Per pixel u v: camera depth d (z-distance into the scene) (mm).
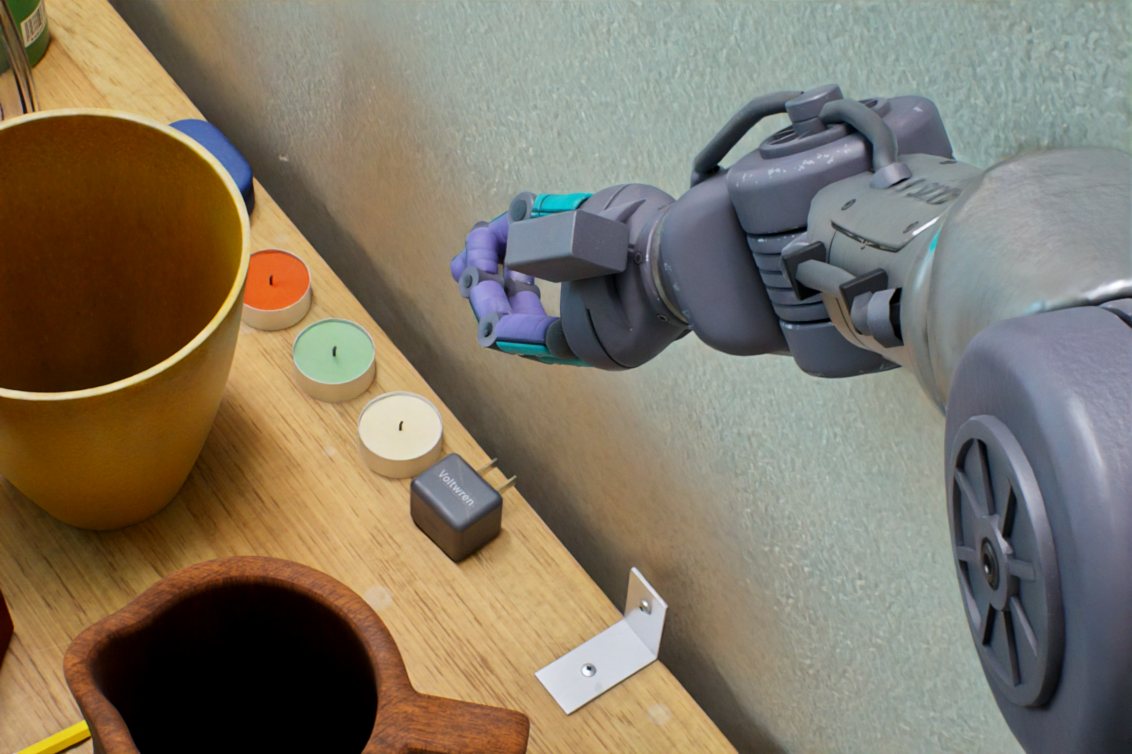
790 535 844
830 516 809
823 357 589
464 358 1040
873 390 741
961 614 762
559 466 1005
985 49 604
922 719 823
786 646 893
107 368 1016
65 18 1171
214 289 954
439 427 1013
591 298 658
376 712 814
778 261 586
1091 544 348
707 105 744
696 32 728
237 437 1019
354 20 961
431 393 1039
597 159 831
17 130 918
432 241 1005
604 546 1005
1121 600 346
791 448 810
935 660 793
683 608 963
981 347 386
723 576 912
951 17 610
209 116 1187
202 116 1134
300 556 983
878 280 488
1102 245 410
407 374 1045
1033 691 375
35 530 984
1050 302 404
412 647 959
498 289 714
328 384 1021
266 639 816
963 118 627
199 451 961
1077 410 355
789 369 783
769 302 618
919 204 509
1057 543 360
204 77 1164
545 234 642
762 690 934
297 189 1124
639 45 763
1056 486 356
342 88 1009
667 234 622
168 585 767
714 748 938
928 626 786
